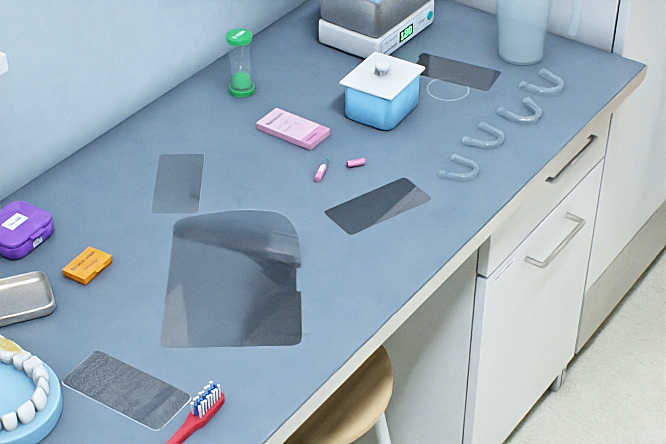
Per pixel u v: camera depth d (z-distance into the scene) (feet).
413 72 6.193
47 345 5.006
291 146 6.076
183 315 5.138
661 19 7.058
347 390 6.049
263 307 5.172
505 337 6.856
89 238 5.535
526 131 6.160
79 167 5.955
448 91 6.451
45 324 5.103
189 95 6.442
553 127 6.185
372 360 6.208
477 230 5.562
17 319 5.088
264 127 6.152
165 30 6.274
